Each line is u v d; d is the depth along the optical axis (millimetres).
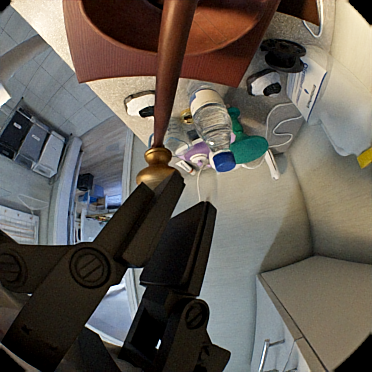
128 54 93
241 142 233
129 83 242
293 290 214
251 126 406
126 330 1108
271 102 304
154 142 130
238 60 105
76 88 868
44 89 713
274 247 474
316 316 79
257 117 366
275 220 513
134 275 627
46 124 1017
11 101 567
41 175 1111
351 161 179
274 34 125
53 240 947
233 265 509
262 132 435
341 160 222
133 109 291
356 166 161
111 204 4780
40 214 1027
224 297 462
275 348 96
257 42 80
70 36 52
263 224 528
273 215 524
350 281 85
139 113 301
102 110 1198
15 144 654
